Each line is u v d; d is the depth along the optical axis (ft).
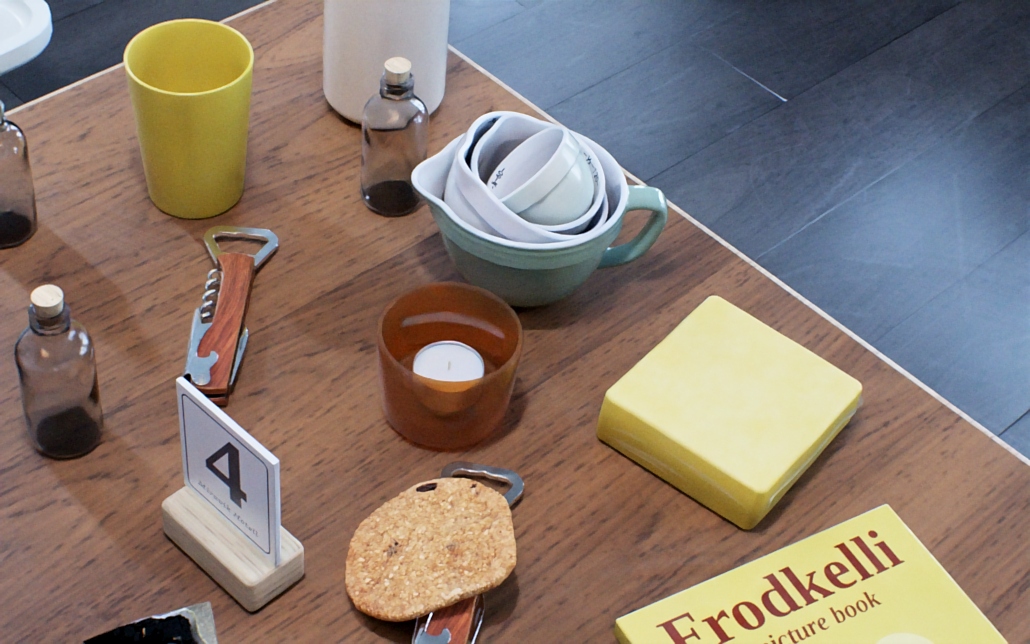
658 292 3.323
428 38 3.457
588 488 2.954
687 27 8.268
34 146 3.477
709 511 2.940
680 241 3.436
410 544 2.767
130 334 3.121
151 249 3.287
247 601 2.684
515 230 3.043
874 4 8.565
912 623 2.756
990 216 7.440
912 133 7.821
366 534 2.811
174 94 3.107
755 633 2.717
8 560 2.739
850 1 8.564
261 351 3.119
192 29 3.285
